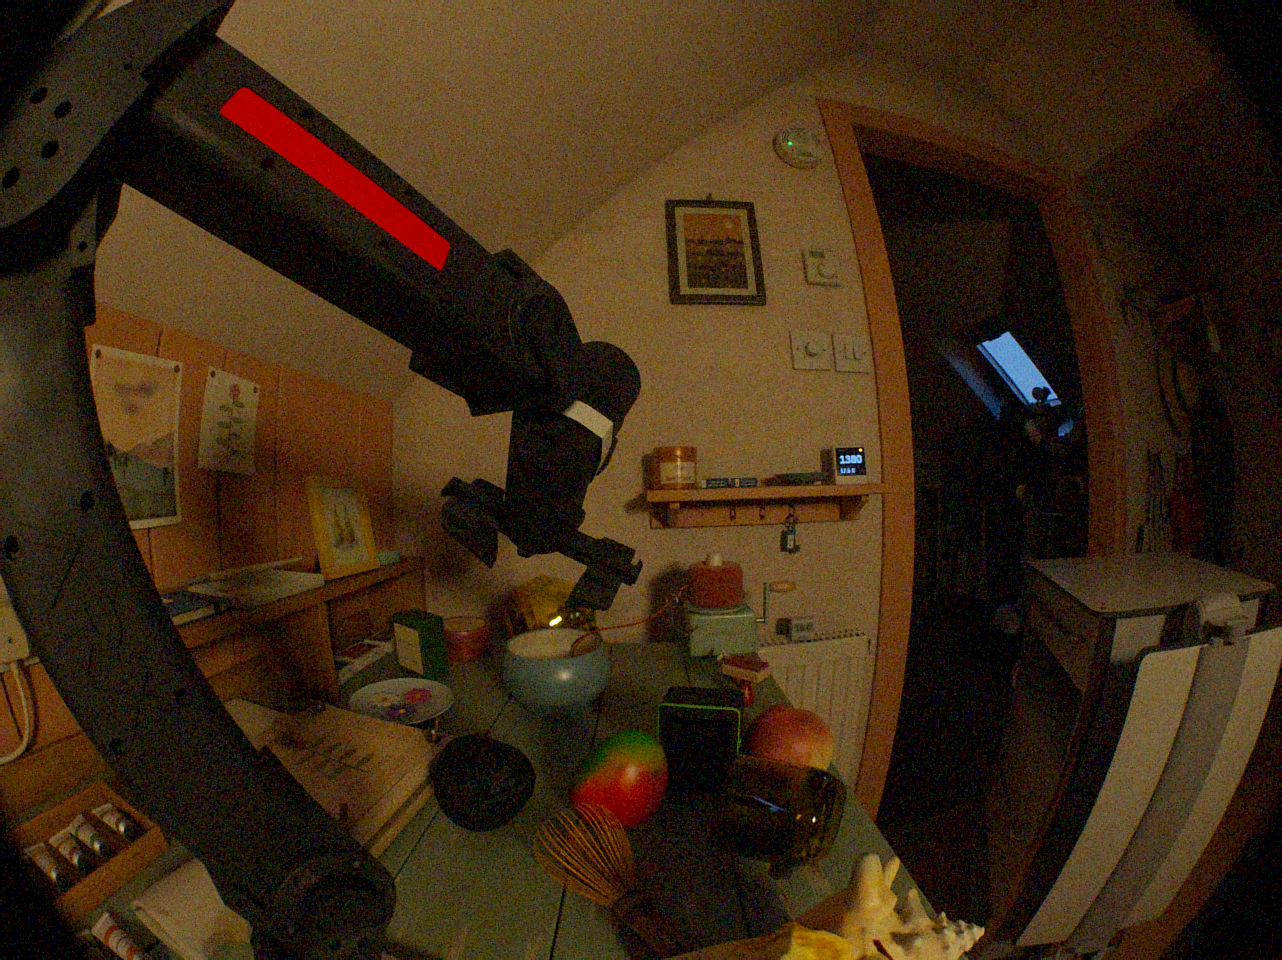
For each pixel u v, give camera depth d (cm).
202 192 8.7
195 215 9.6
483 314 19.9
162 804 5.4
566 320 24.0
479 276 19.5
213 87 6.4
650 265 94.3
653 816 31.2
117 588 6.1
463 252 18.5
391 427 93.8
